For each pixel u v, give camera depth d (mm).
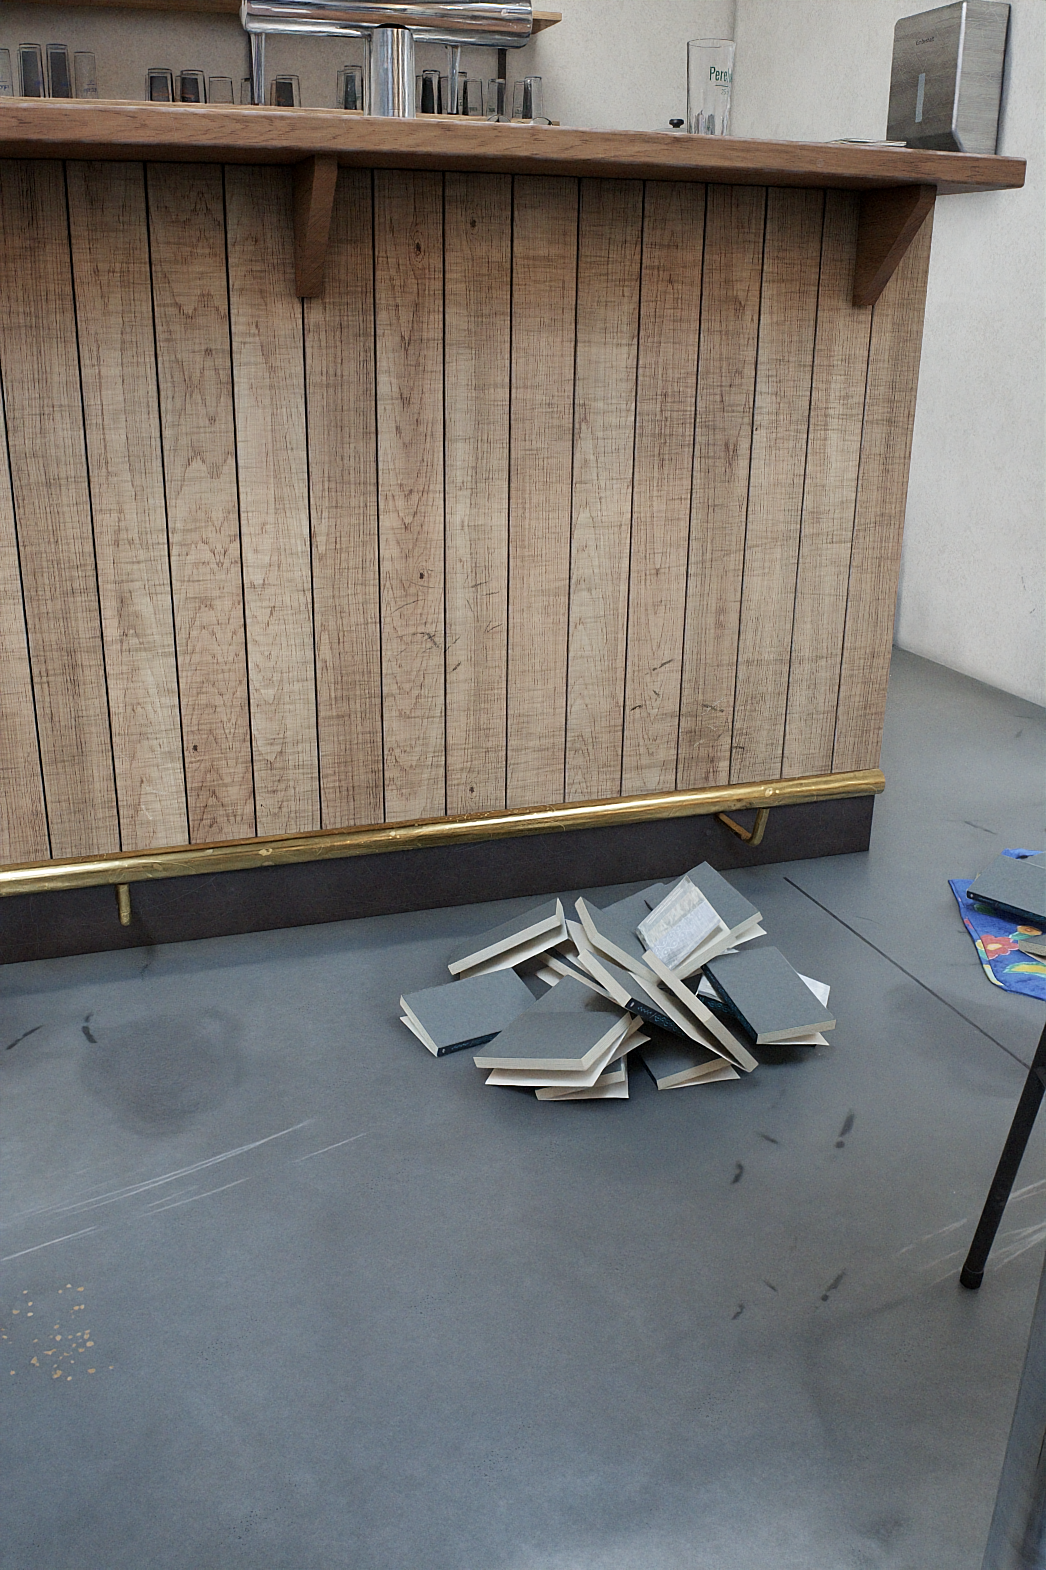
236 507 1805
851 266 1979
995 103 3095
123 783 1876
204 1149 1504
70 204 1622
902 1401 1163
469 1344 1227
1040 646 3187
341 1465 1093
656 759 2141
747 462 2027
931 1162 1495
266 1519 1041
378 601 1912
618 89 4166
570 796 2113
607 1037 1564
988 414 3277
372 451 1840
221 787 1924
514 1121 1565
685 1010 1704
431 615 1943
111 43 3679
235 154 1559
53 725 1819
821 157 1713
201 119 1469
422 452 1863
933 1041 1742
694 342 1939
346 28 1914
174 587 1813
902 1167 1486
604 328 1889
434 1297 1285
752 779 2213
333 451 1823
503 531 1938
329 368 1786
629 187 1836
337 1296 1284
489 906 2117
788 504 2072
